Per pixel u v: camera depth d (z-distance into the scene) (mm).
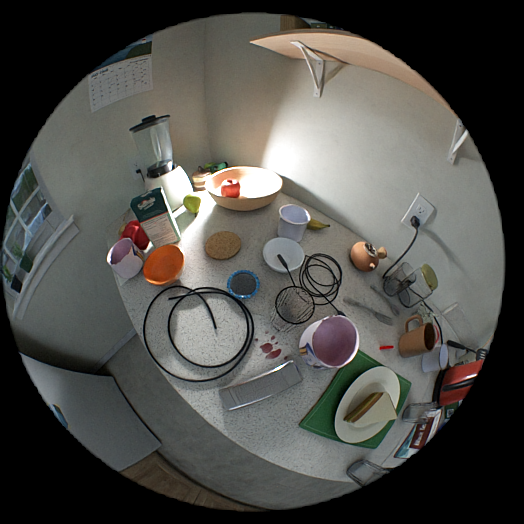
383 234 400
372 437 106
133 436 312
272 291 357
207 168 629
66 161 172
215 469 355
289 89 267
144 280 362
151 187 431
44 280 243
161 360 251
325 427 162
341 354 244
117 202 505
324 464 90
